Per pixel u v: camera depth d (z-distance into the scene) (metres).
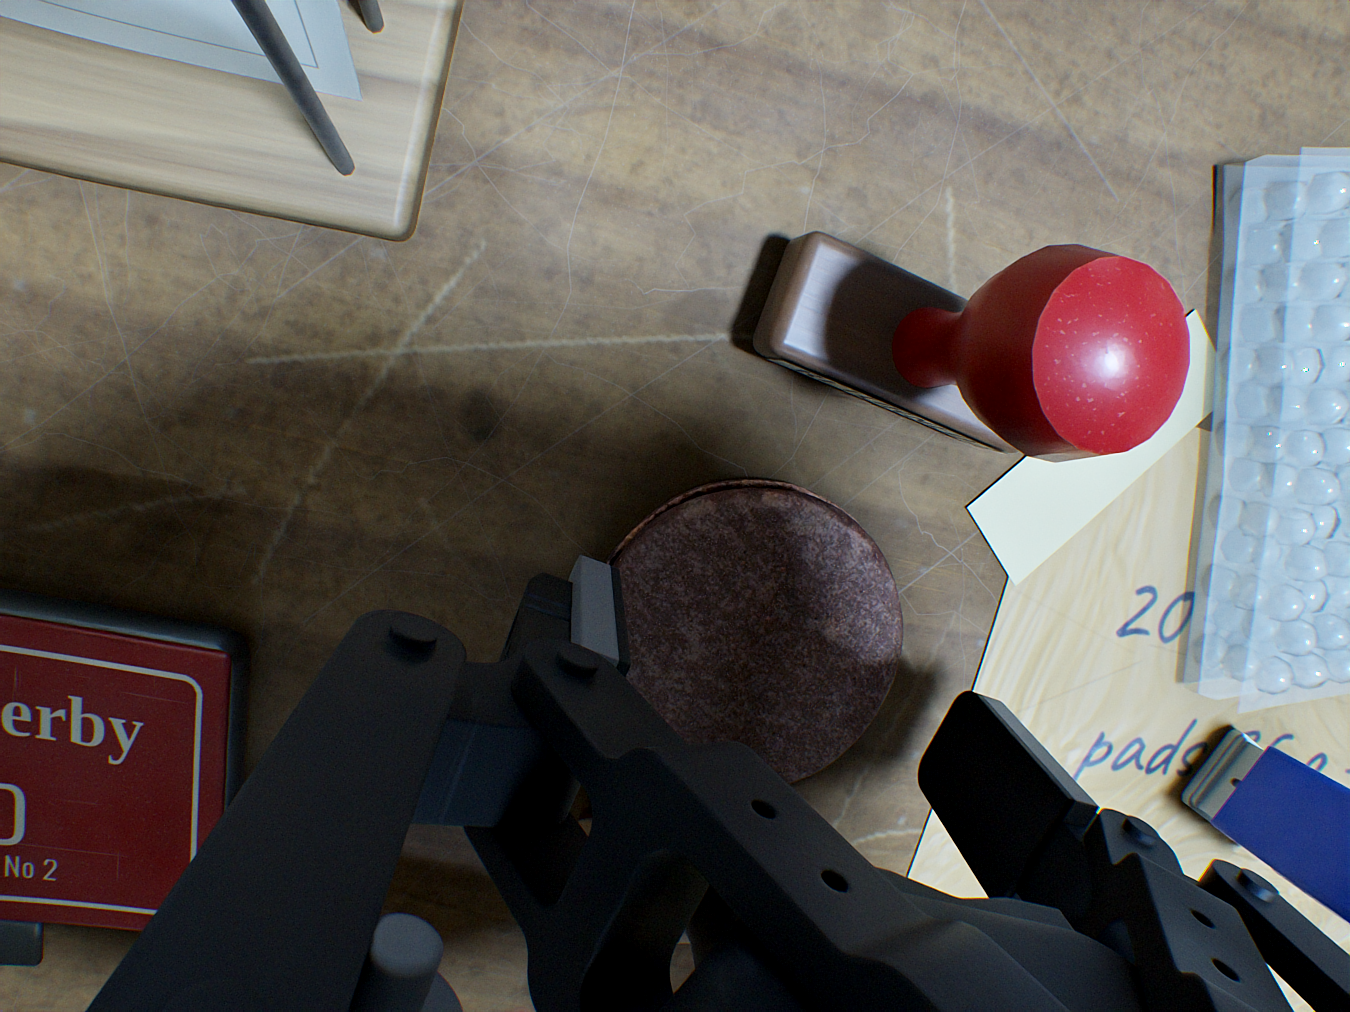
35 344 0.140
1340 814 0.166
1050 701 0.189
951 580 0.179
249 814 0.050
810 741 0.165
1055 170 0.163
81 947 0.165
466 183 0.147
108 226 0.138
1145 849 0.103
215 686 0.141
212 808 0.146
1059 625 0.185
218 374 0.146
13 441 0.142
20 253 0.136
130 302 0.141
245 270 0.143
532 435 0.158
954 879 0.196
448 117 0.144
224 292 0.143
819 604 0.159
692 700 0.159
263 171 0.130
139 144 0.125
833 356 0.143
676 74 0.148
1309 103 0.169
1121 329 0.090
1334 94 0.170
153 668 0.139
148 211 0.138
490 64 0.143
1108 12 0.158
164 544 0.151
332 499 0.154
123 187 0.133
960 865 0.195
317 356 0.149
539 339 0.155
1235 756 0.199
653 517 0.161
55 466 0.144
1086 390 0.092
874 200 0.159
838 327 0.143
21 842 0.141
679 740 0.084
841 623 0.161
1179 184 0.168
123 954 0.167
